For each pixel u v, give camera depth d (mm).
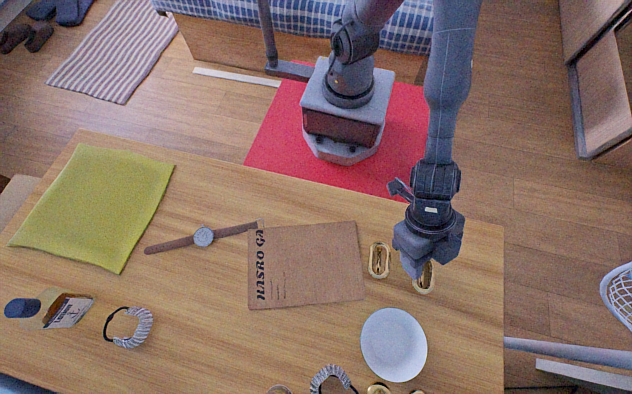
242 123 1699
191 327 483
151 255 534
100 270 525
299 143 844
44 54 1962
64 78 1860
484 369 451
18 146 1665
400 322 470
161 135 1677
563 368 1048
